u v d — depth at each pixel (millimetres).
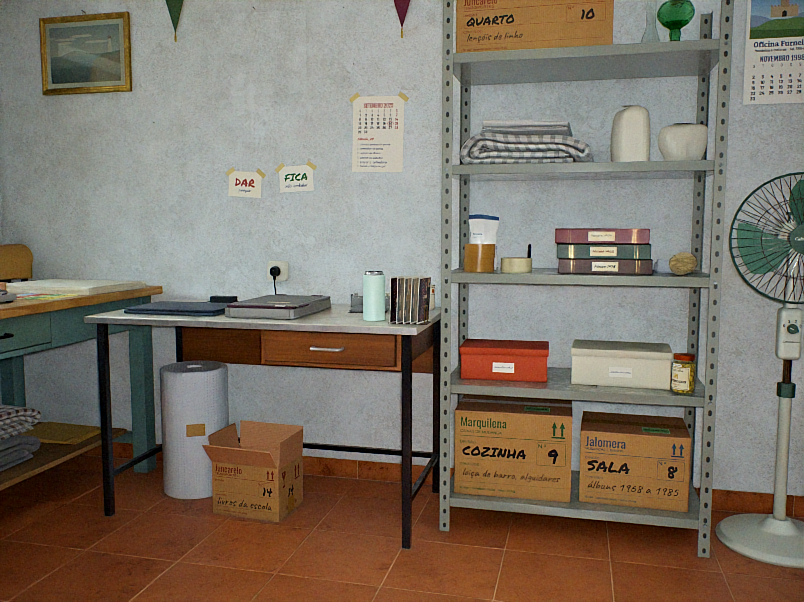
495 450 2490
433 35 2782
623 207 2678
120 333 3234
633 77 2576
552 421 2440
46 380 3350
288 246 3005
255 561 2278
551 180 2692
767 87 2519
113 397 3274
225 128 3021
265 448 2793
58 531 2500
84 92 3142
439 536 2464
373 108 2864
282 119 2959
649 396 2308
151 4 3047
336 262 2962
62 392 3336
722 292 2625
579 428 2793
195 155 3065
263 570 2219
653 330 2694
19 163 3274
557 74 2528
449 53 2351
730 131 2568
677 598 2055
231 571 2212
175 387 2752
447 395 2461
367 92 2864
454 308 2864
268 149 2985
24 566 2242
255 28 2949
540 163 2320
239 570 2218
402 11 2793
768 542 2333
